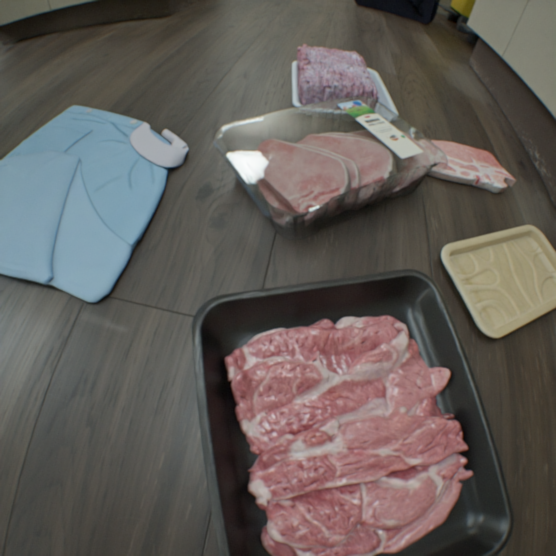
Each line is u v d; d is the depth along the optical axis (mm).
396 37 760
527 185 418
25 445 196
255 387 226
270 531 171
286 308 263
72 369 237
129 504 187
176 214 331
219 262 302
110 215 312
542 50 351
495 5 476
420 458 196
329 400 228
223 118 434
